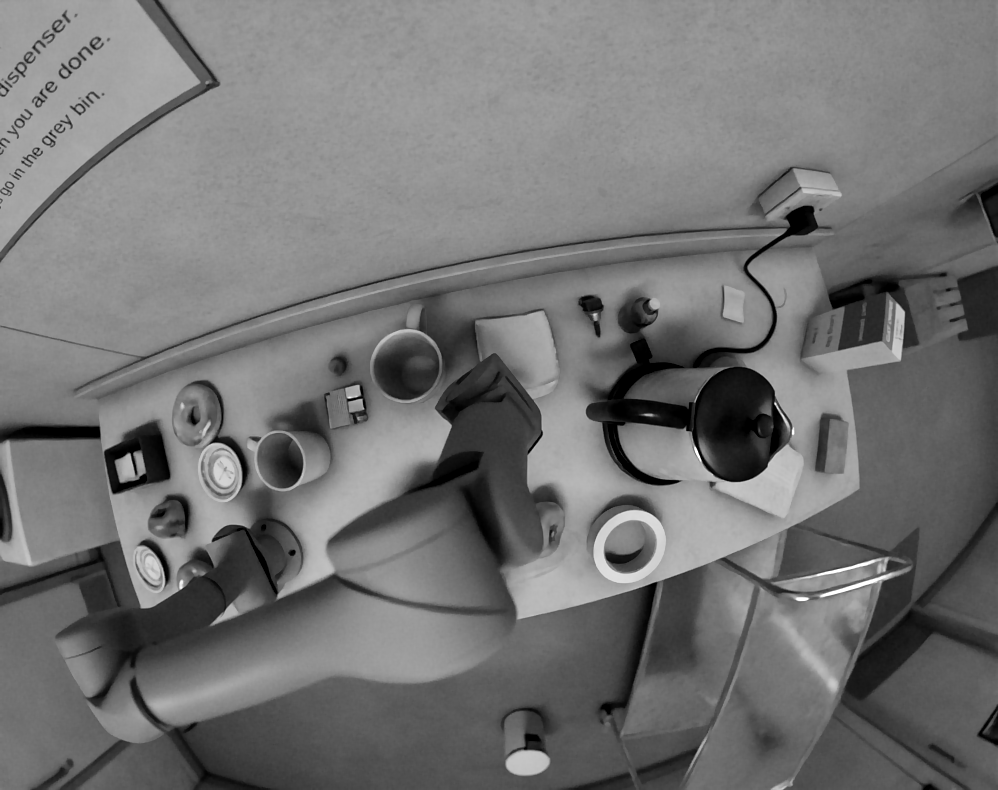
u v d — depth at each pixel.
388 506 0.153
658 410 0.363
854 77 0.161
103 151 0.130
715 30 0.156
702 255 0.591
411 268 0.494
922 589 1.413
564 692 1.371
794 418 0.576
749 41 0.159
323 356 0.568
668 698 1.143
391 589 0.131
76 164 0.122
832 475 0.570
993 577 0.928
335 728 1.331
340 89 0.182
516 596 0.549
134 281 0.289
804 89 0.197
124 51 0.078
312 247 0.370
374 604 0.129
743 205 0.441
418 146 0.261
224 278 0.366
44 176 0.107
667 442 0.406
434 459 0.561
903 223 0.492
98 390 0.504
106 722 0.079
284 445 0.534
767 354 0.582
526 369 0.529
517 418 0.317
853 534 1.436
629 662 1.385
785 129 0.261
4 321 0.194
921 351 1.519
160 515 0.497
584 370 0.574
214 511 0.547
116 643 0.119
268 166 0.229
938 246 0.651
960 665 0.682
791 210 0.379
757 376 0.355
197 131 0.165
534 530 0.216
